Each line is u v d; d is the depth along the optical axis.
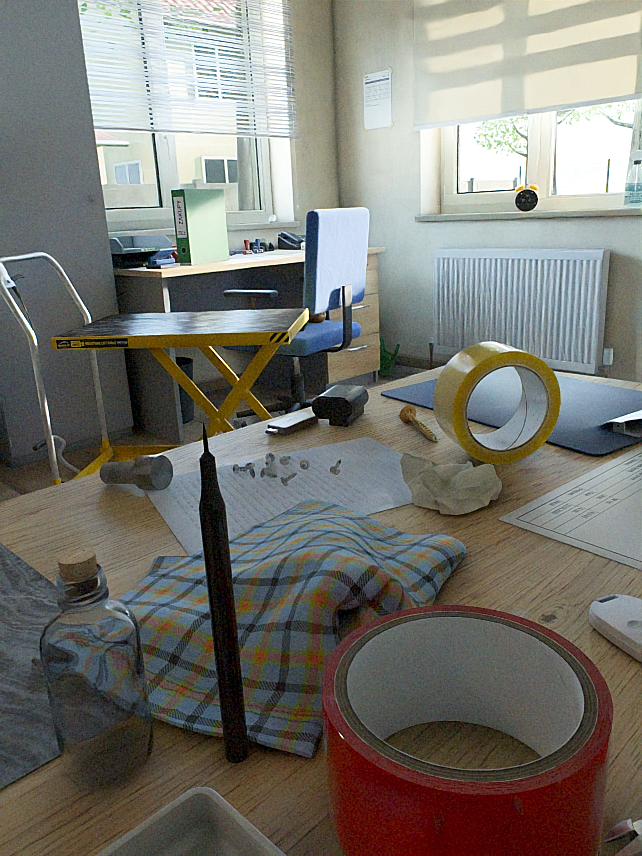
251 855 0.247
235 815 0.250
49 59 2.656
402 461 0.592
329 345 2.902
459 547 0.462
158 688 0.346
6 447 2.843
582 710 0.252
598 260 3.250
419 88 3.802
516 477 0.601
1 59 2.539
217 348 3.970
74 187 2.810
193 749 0.312
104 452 2.547
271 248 3.905
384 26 3.888
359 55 4.055
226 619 0.282
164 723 0.329
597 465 0.619
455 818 0.217
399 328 4.333
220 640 0.285
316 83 4.132
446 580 0.442
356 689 0.286
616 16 3.024
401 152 4.009
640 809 0.271
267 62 4.042
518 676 0.300
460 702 0.318
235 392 2.090
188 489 0.608
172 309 3.599
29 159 2.670
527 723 0.302
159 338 2.022
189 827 0.263
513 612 0.404
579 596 0.417
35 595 0.447
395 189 4.101
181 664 0.360
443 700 0.318
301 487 0.601
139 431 3.279
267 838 0.242
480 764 0.296
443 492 0.570
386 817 0.230
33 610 0.430
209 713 0.328
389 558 0.439
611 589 0.423
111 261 2.978
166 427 3.134
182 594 0.416
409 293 4.212
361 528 0.494
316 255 2.643
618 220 3.240
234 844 0.255
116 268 3.114
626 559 0.456
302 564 0.385
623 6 2.995
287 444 0.715
